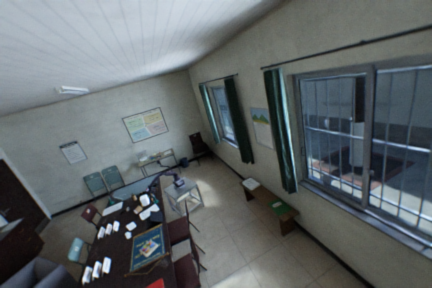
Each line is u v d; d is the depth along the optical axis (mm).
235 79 2976
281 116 2027
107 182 5399
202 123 6138
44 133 4644
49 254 3758
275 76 1872
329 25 1345
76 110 4770
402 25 998
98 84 3596
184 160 5867
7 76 1567
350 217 1813
